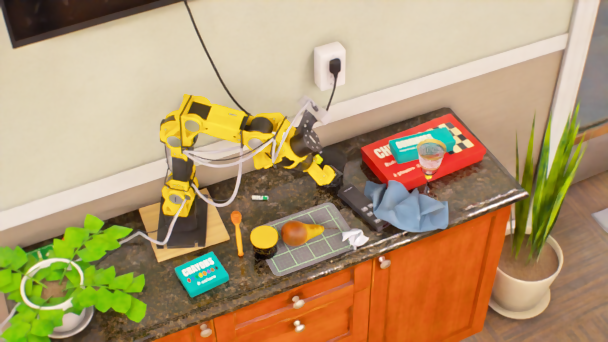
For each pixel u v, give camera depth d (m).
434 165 2.069
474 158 2.284
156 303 1.970
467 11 2.252
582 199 3.283
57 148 1.950
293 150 1.851
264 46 2.026
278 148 1.823
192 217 2.078
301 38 2.061
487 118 2.605
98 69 1.857
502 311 2.889
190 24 1.888
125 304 1.801
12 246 2.086
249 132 1.837
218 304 1.973
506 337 2.818
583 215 3.220
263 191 2.235
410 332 2.518
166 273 2.037
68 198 2.057
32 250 2.097
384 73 2.271
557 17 2.433
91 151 2.002
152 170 2.122
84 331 1.913
